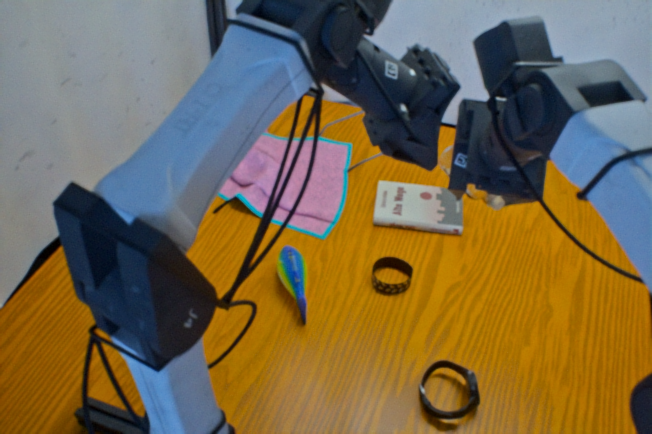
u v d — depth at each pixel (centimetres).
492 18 119.7
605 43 114.9
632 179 44.0
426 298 102.3
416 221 112.4
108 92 112.3
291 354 94.0
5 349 93.7
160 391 53.0
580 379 91.9
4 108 91.5
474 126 67.3
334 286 103.8
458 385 90.8
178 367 52.0
